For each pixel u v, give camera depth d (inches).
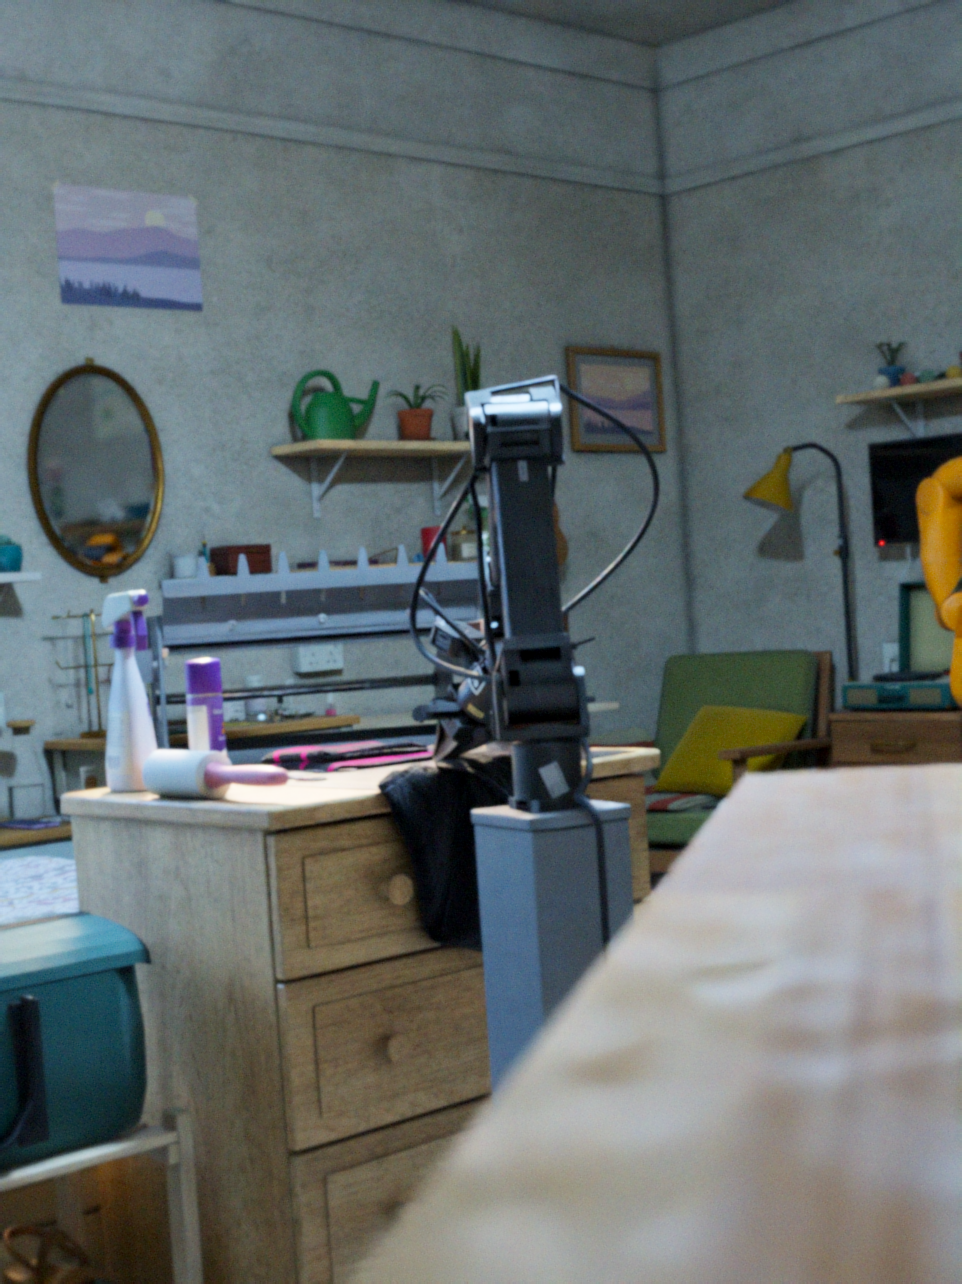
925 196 211.79
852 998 15.16
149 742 85.79
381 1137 79.30
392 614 149.95
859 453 220.76
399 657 207.96
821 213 222.46
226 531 192.56
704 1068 13.26
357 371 204.95
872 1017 14.45
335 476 202.48
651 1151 11.37
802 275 225.10
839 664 224.83
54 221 179.71
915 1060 13.08
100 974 76.60
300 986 76.62
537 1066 13.64
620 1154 11.35
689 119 236.30
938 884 20.41
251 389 195.17
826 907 19.46
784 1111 12.04
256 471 195.34
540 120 225.36
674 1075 13.13
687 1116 12.08
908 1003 14.84
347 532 203.41
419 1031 80.72
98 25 183.54
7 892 119.04
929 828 24.93
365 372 205.72
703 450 238.19
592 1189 10.71
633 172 236.48
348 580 146.46
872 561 220.40
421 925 81.15
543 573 66.75
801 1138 11.43
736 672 223.29
